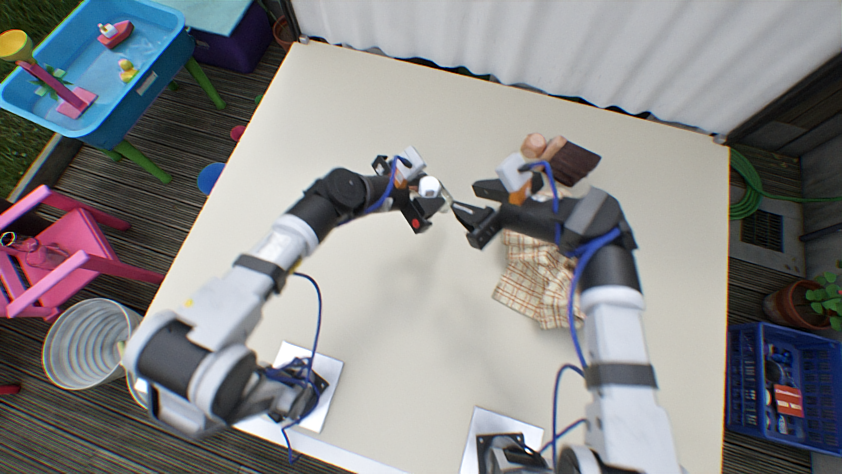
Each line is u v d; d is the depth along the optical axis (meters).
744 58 0.698
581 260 0.366
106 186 1.697
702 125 0.876
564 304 0.658
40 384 1.403
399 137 0.883
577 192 0.828
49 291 1.267
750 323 1.329
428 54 0.947
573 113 0.901
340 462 0.655
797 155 1.704
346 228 0.805
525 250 0.710
